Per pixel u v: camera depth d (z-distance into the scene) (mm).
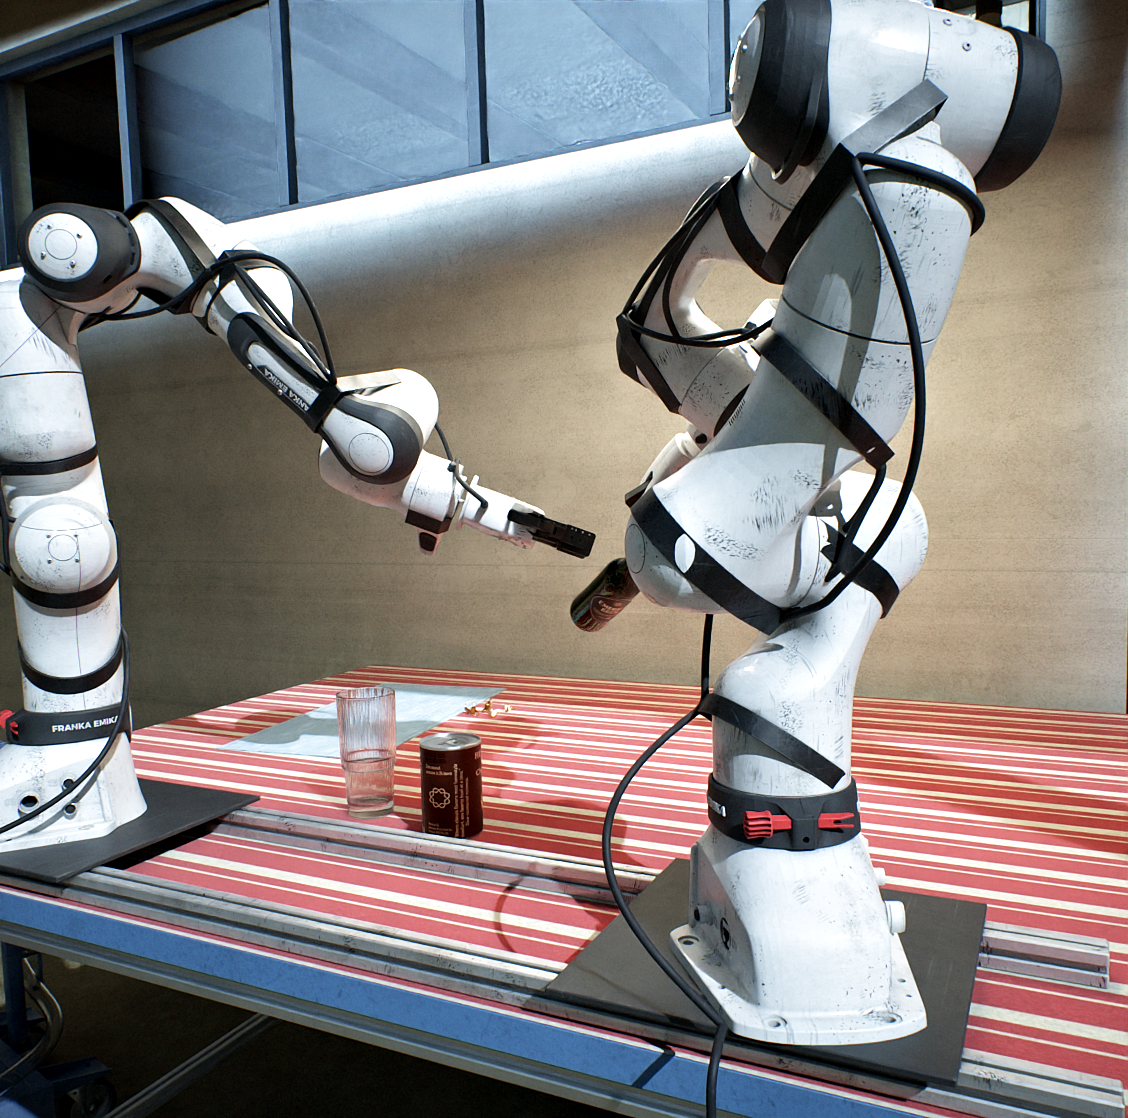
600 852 1143
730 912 750
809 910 714
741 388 997
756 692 767
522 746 1626
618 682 2135
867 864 764
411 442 1151
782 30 629
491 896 1028
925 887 1018
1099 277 1725
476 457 2353
